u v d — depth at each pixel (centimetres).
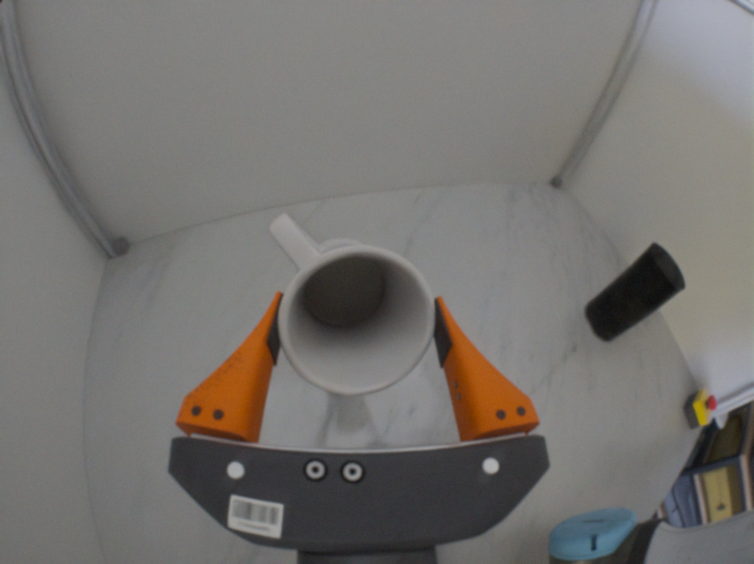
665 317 49.5
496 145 57.5
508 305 45.9
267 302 40.9
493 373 11.6
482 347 40.8
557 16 30.0
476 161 60.3
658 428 33.0
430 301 15.2
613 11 26.5
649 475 27.7
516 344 41.7
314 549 5.4
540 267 52.5
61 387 21.3
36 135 15.4
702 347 37.9
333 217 53.0
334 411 33.2
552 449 31.9
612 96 46.1
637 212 53.3
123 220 38.9
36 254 20.0
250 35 25.4
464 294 46.1
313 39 29.2
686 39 18.5
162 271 41.3
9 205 13.4
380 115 43.9
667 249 46.6
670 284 27.9
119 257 41.5
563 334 43.7
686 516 38.7
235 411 9.0
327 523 5.9
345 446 30.8
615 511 14.2
